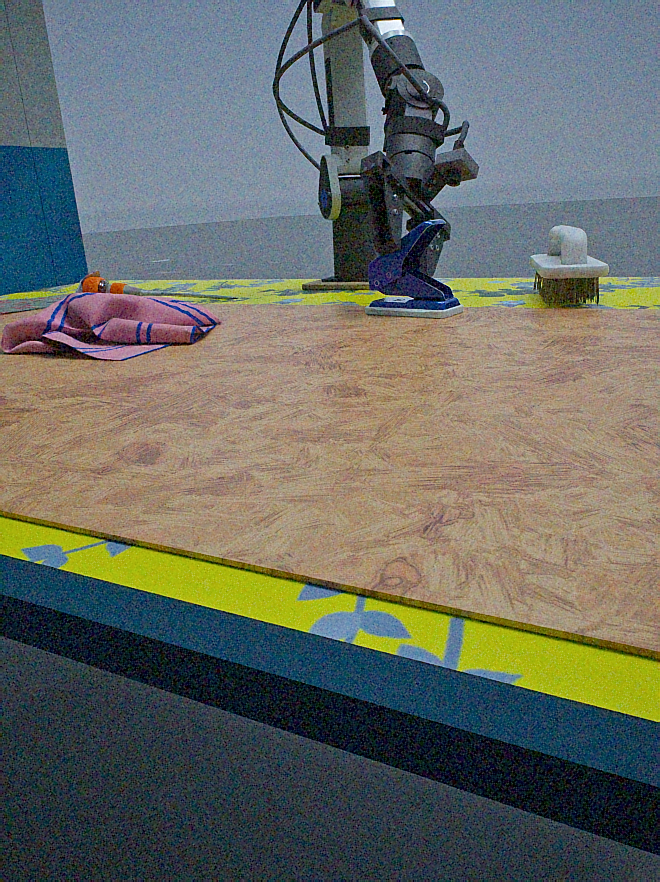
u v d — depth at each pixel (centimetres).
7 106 282.6
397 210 73.8
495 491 29.9
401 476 32.2
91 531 28.7
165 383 52.4
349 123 99.9
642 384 44.5
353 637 21.0
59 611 28.9
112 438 40.3
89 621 28.1
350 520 28.1
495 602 21.8
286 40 100.9
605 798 19.6
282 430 39.8
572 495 29.1
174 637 24.4
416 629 21.2
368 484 31.5
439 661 19.7
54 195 307.1
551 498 28.9
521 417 39.5
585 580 22.8
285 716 24.6
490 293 90.7
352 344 62.4
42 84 296.2
